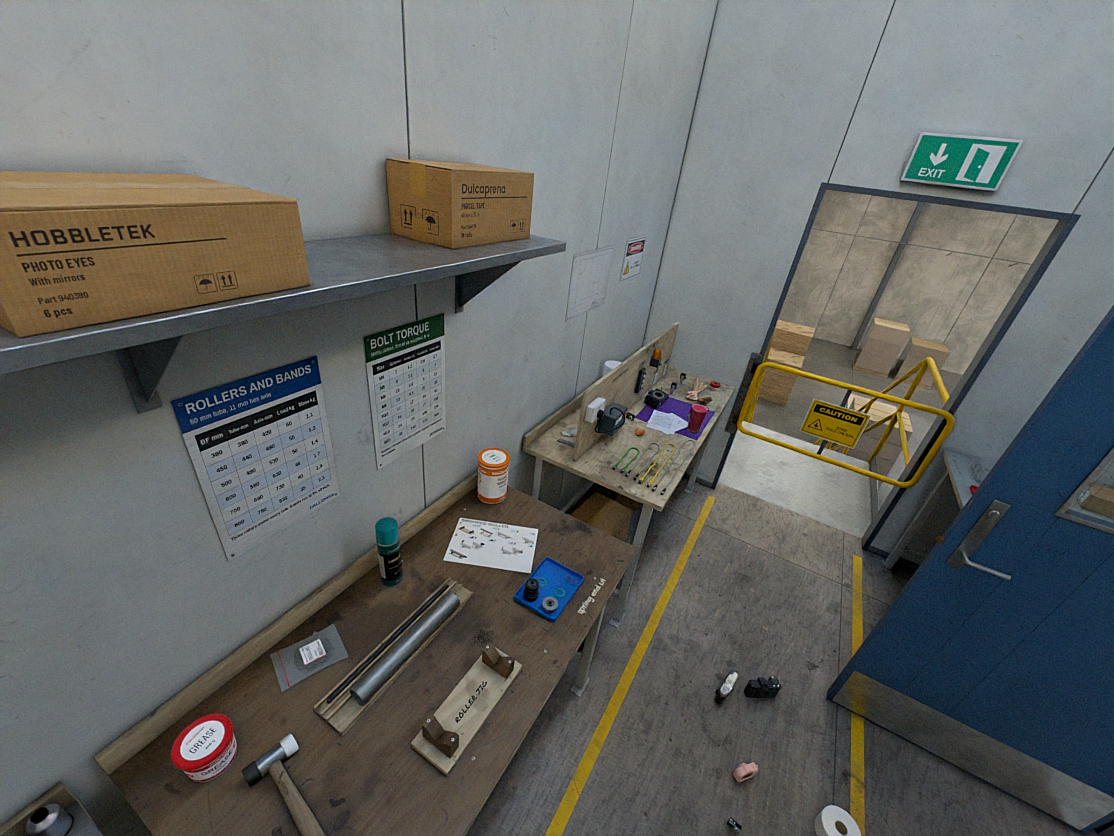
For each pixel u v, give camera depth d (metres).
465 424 1.708
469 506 1.785
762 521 3.238
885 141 2.258
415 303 1.290
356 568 1.419
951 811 1.832
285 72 0.822
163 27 0.670
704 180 2.719
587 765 1.831
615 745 1.905
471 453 1.815
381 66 0.968
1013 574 1.575
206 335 0.858
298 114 0.863
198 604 1.031
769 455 4.014
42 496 0.734
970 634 1.724
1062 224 2.099
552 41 1.397
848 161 2.358
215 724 0.991
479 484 1.787
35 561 0.755
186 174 0.739
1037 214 2.097
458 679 1.212
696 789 1.802
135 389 0.788
